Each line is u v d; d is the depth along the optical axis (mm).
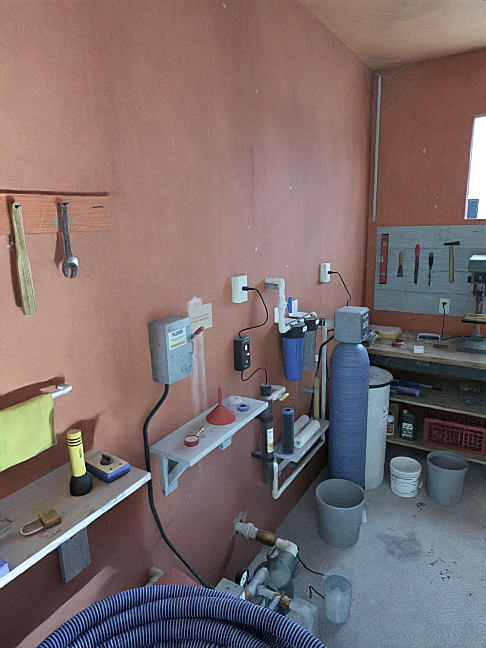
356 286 3417
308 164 2441
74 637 1042
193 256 1651
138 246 1406
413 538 2463
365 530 2537
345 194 2999
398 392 3116
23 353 1106
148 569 1608
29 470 1153
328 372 3062
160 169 1456
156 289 1497
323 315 2870
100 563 1401
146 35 1347
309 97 2368
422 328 3464
